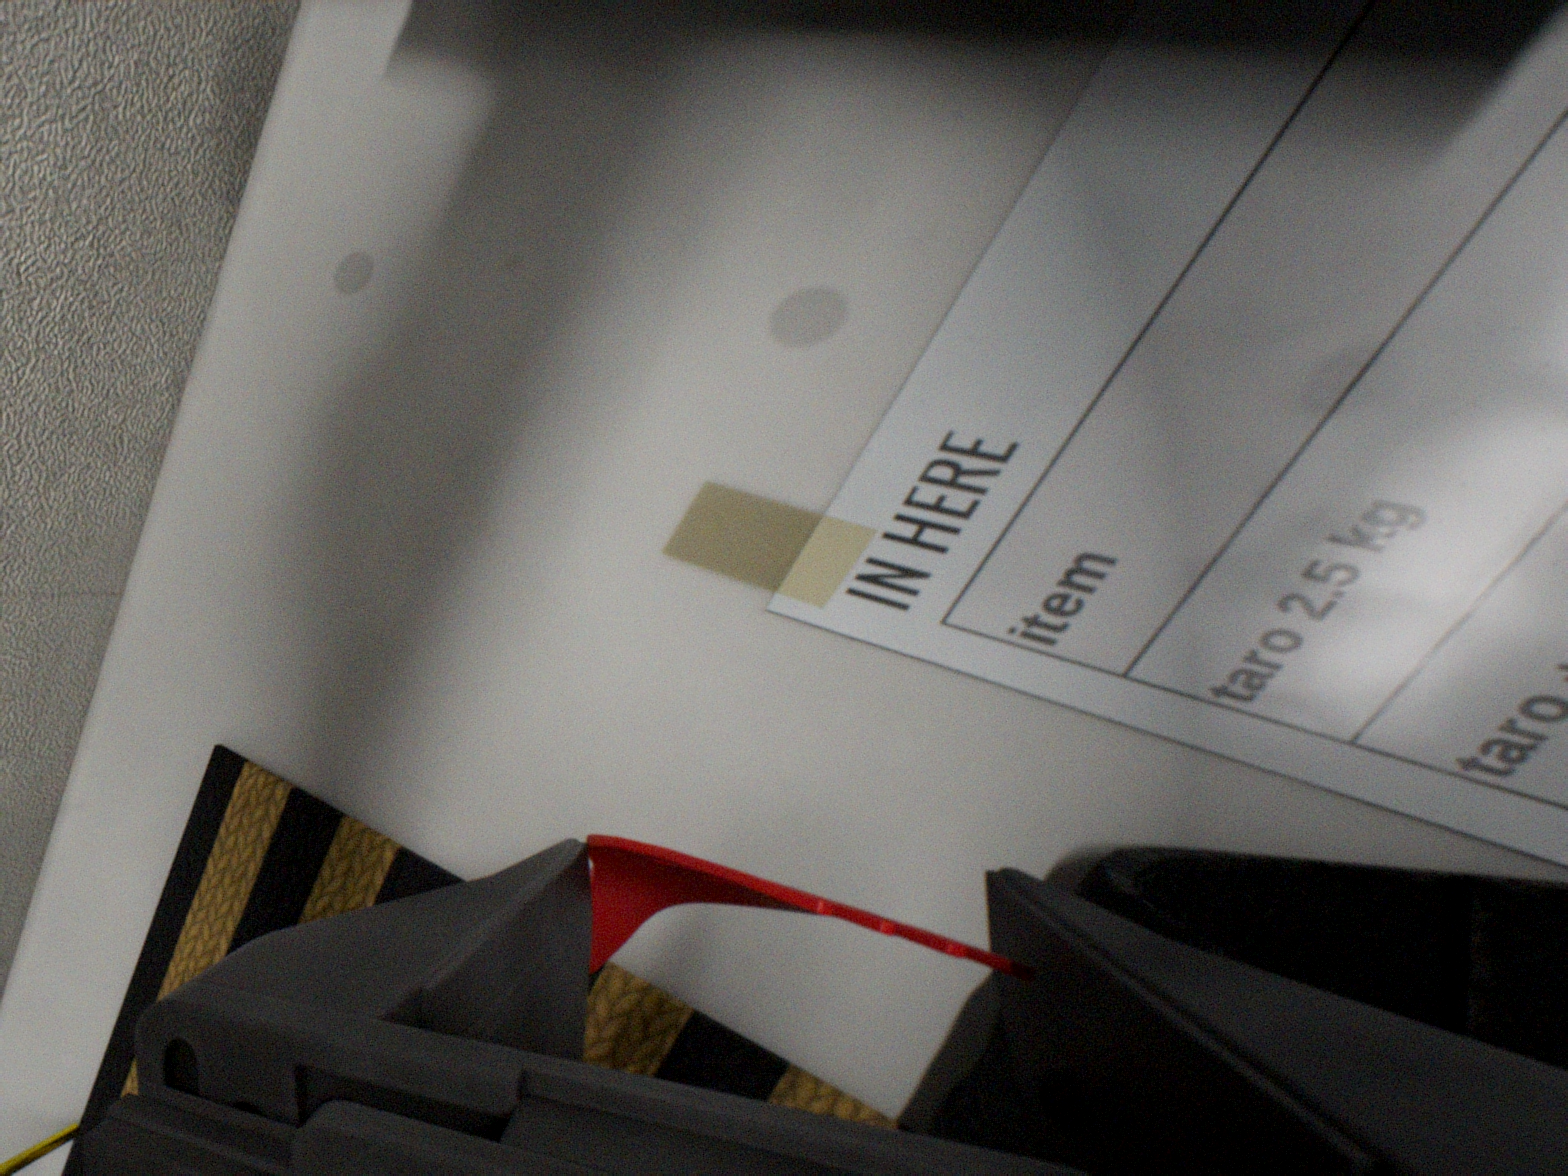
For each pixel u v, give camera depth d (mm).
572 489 229
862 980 191
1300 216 148
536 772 237
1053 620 169
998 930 96
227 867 306
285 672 292
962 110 177
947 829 181
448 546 253
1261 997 63
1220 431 155
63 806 372
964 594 178
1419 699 141
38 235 354
